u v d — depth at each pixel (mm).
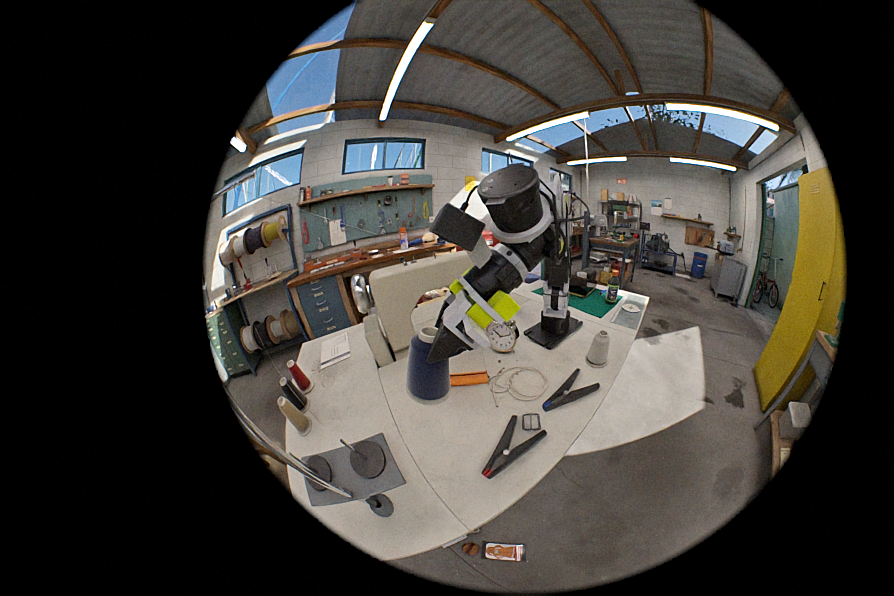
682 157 2183
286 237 765
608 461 572
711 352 1129
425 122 1795
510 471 201
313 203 1032
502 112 2151
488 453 237
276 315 734
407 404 318
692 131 1687
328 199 1174
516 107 2084
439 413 315
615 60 951
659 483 320
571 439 265
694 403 727
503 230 191
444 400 200
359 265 1261
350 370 359
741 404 453
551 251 225
